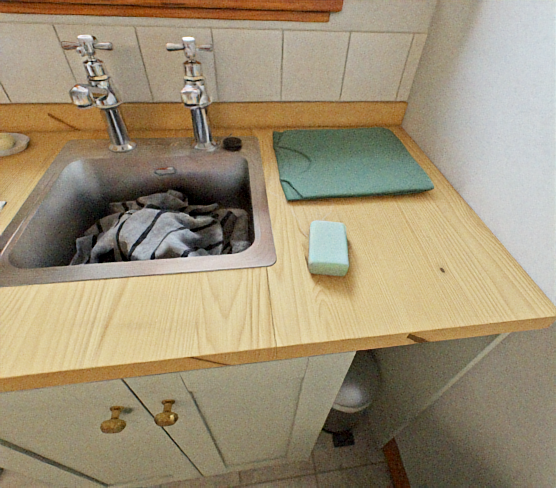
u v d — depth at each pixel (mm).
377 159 707
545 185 467
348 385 933
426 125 753
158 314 417
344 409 928
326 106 794
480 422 637
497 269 505
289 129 812
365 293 459
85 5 596
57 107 708
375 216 583
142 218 605
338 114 814
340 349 425
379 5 675
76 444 586
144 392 443
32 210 545
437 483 808
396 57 747
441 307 448
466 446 685
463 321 434
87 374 374
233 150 720
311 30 686
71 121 733
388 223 571
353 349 431
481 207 596
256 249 506
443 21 668
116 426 443
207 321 414
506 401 567
